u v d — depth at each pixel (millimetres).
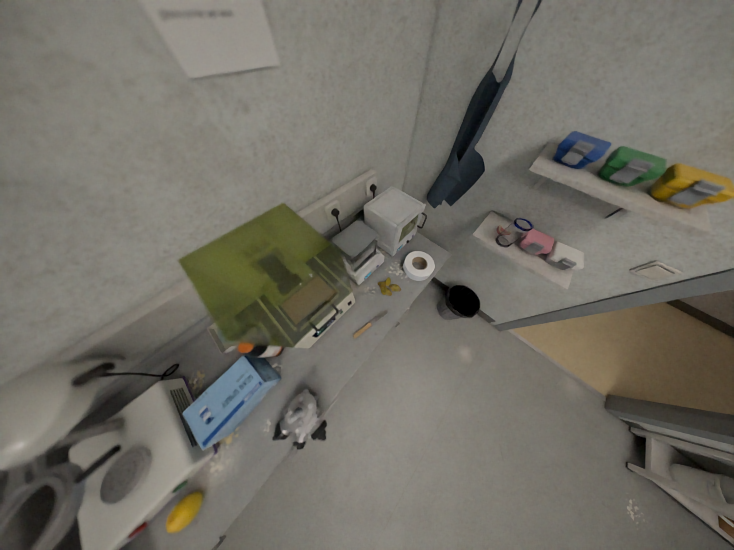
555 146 616
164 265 468
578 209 694
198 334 672
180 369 612
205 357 634
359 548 945
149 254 431
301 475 1080
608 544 976
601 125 533
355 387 1326
